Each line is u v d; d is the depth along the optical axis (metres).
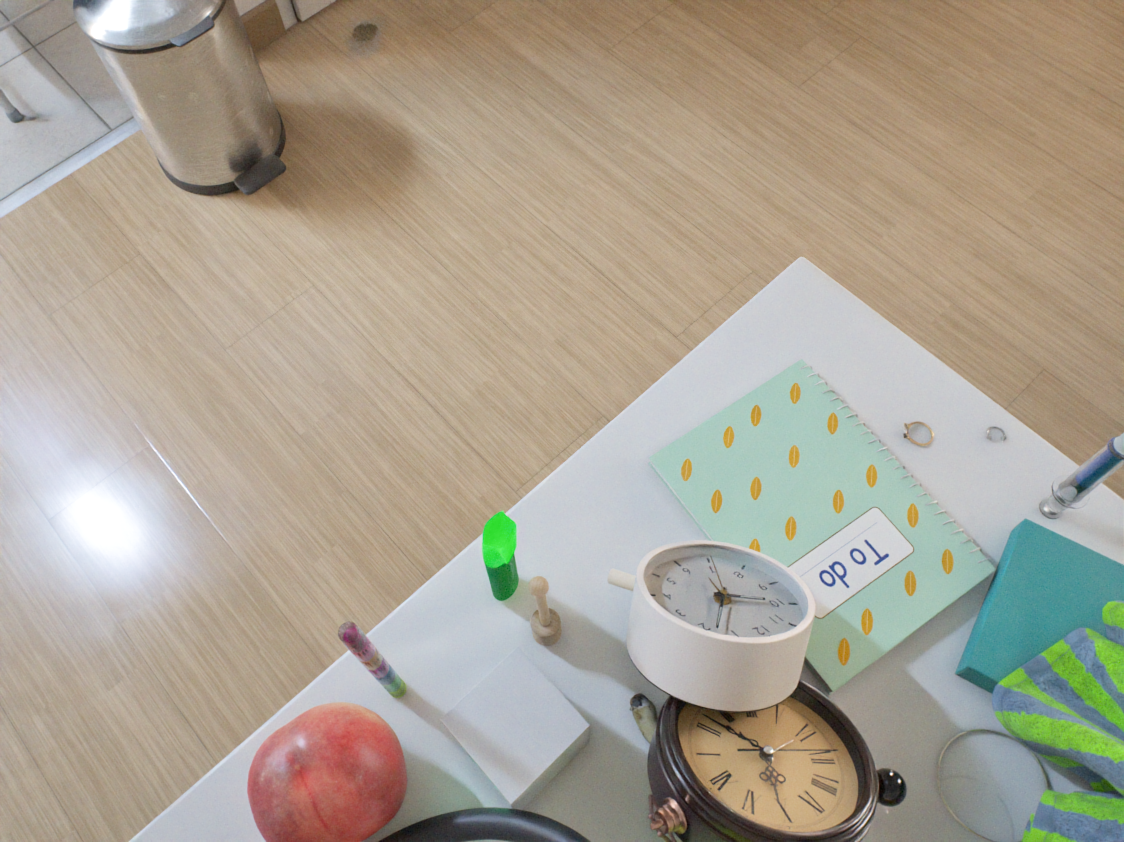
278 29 1.979
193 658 1.407
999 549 0.662
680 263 1.681
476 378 1.597
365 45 1.971
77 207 1.814
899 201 1.717
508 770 0.553
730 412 0.709
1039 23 1.898
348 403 1.589
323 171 1.822
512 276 1.688
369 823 0.551
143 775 1.335
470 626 0.657
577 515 0.690
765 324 0.754
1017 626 0.614
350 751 0.549
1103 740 0.520
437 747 0.622
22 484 1.553
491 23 1.981
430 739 0.624
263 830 0.549
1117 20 1.890
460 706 0.571
